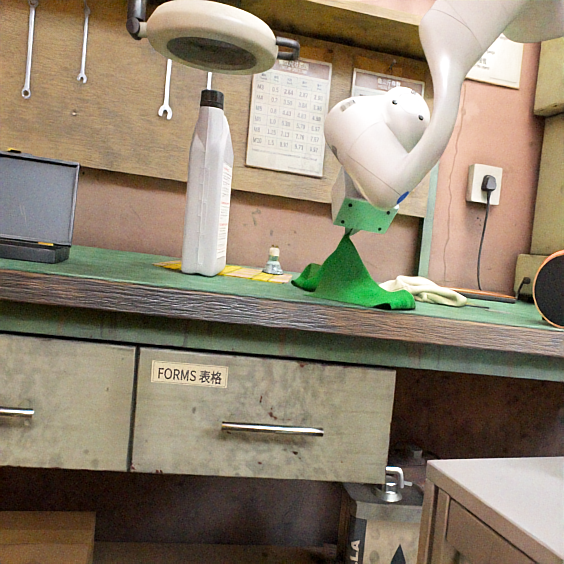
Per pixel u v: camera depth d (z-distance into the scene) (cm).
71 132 129.0
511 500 49.8
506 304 128.7
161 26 71.1
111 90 130.1
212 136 91.6
